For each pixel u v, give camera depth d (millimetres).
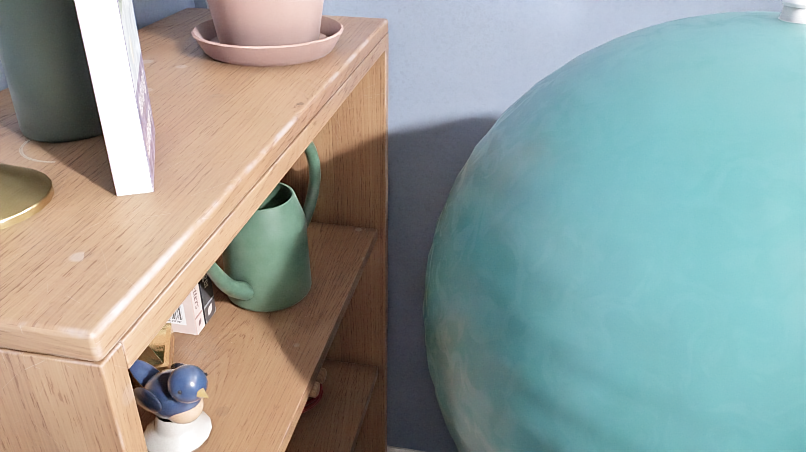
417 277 1117
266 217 768
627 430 418
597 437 432
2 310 319
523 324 465
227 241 439
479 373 506
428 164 1014
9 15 451
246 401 690
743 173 408
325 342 774
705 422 395
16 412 342
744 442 389
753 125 421
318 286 872
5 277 343
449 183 1023
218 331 789
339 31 707
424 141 997
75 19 467
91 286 337
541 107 540
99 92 391
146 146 423
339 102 675
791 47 461
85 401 327
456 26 907
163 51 717
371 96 906
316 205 1006
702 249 402
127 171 418
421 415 1268
